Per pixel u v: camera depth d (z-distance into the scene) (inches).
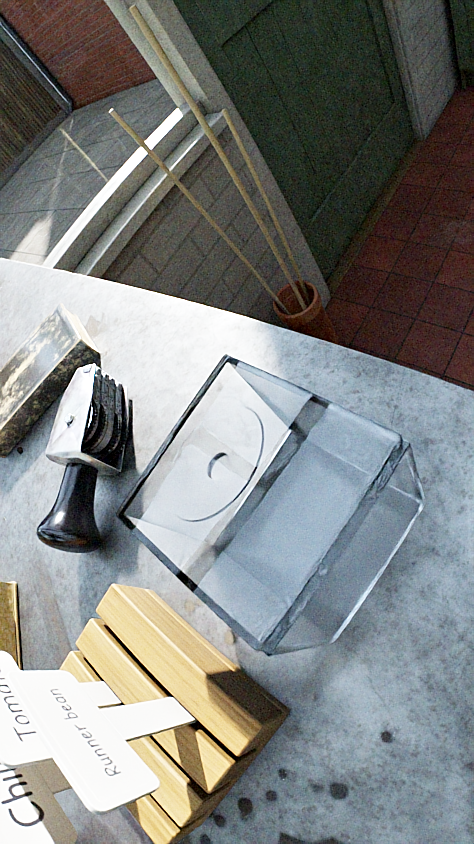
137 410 11.40
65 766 3.66
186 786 5.57
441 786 5.00
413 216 53.68
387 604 6.67
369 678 6.28
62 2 120.37
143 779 4.10
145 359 12.10
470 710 5.32
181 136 31.02
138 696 6.63
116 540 9.96
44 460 12.56
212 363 10.77
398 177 57.90
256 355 10.20
